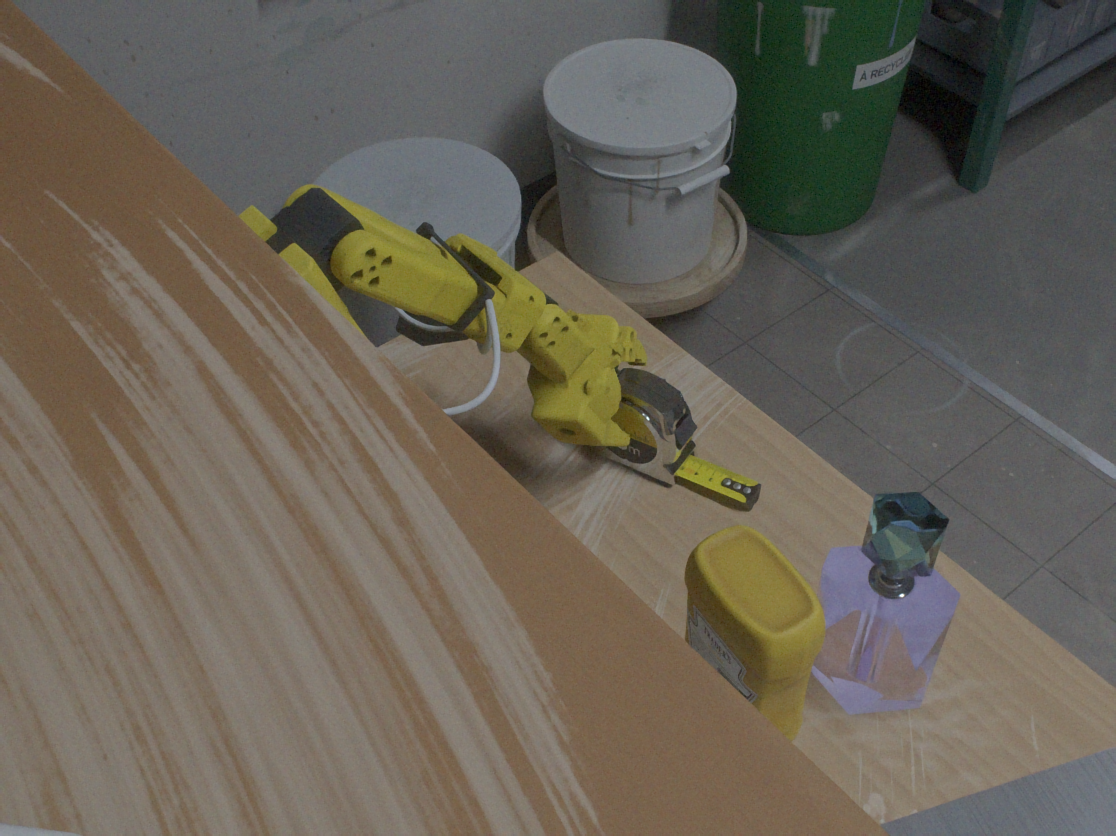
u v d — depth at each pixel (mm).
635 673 188
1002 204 2344
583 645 191
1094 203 2347
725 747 180
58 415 221
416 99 1956
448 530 205
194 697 185
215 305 240
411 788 175
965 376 2050
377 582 198
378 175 1743
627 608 195
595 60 1935
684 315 2143
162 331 235
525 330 616
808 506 785
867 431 1973
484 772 177
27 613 194
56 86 287
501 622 193
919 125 2505
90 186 263
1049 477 1913
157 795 175
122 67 1608
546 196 2131
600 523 776
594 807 174
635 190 1856
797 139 2114
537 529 205
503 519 206
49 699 184
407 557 201
